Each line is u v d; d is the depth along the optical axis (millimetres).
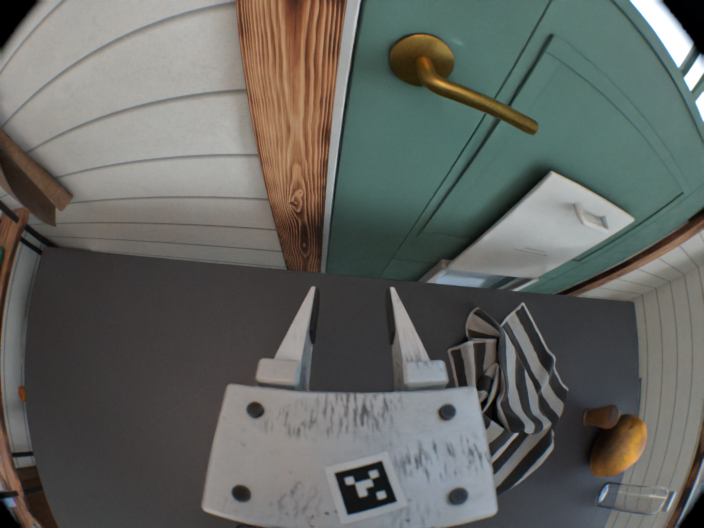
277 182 377
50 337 232
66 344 239
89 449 193
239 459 67
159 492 202
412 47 180
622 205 321
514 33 140
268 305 308
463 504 55
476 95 179
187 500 208
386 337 312
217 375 274
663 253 389
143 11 101
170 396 255
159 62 174
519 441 278
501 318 337
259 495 59
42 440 155
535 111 223
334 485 63
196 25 145
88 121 211
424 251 625
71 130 210
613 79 125
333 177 393
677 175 170
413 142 315
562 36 117
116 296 281
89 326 258
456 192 398
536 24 120
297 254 630
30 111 116
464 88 177
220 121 280
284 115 259
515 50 159
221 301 302
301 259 658
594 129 208
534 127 189
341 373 293
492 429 250
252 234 585
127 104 214
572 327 348
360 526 53
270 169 349
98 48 113
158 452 225
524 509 238
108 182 362
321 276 327
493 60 180
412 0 137
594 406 304
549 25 113
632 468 505
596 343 345
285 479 64
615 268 572
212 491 57
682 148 120
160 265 305
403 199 439
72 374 227
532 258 554
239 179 398
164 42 151
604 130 200
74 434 192
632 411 303
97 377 238
